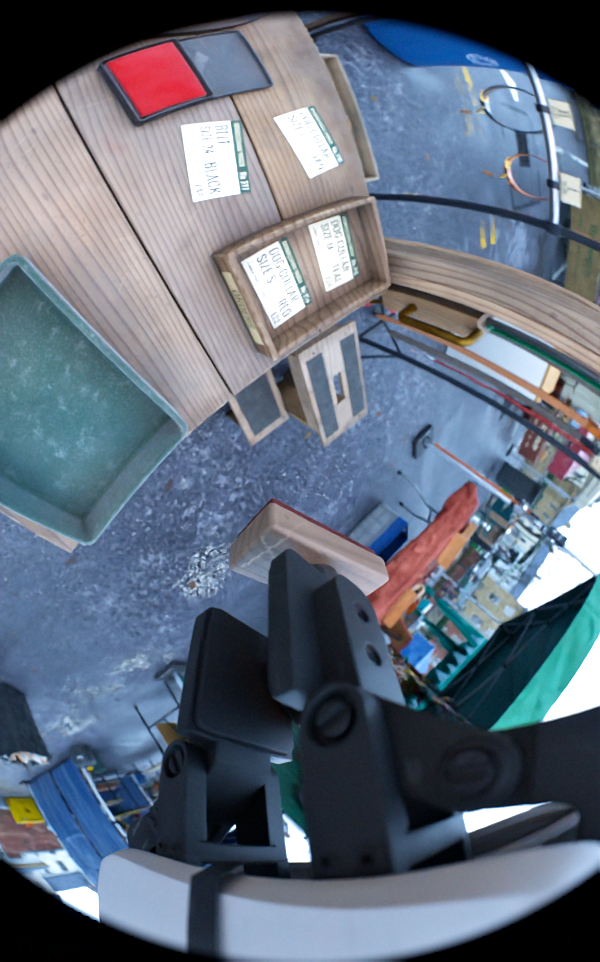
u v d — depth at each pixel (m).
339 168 0.232
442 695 3.929
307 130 0.177
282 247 0.268
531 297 0.242
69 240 0.146
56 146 0.068
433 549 2.309
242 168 0.186
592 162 1.625
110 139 0.096
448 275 0.309
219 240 0.232
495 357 1.860
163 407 0.263
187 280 0.241
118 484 0.300
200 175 0.172
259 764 0.056
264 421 1.168
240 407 1.059
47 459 0.240
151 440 0.309
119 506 0.287
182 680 2.290
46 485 0.251
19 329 0.159
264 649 0.088
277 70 0.096
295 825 1.399
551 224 0.371
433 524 2.403
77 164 0.097
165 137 0.124
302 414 1.191
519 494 6.693
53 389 0.211
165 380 0.292
